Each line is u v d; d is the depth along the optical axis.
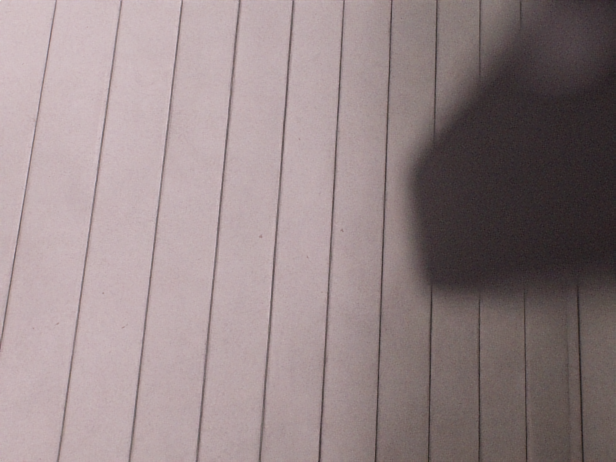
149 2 0.378
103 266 0.342
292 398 0.360
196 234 0.361
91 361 0.331
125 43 0.369
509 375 0.408
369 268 0.391
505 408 0.402
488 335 0.408
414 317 0.394
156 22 0.377
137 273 0.347
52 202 0.339
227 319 0.357
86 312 0.335
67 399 0.327
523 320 0.419
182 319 0.350
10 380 0.317
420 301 0.398
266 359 0.363
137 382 0.339
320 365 0.369
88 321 0.334
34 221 0.335
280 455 0.352
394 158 0.411
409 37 0.432
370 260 0.392
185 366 0.345
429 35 0.438
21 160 0.339
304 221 0.382
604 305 0.383
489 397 0.400
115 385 0.333
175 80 0.374
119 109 0.361
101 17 0.367
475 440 0.391
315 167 0.391
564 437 0.412
